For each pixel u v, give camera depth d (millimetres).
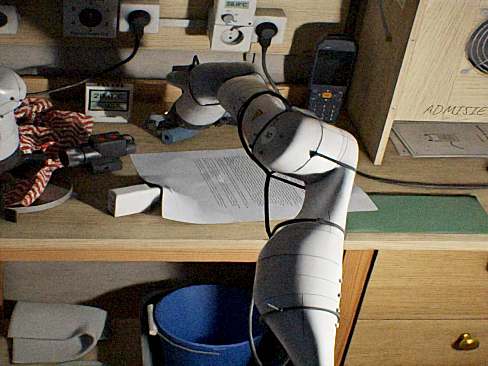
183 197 1598
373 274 1660
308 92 1878
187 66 1706
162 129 1754
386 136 1743
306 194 1232
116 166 1676
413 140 1873
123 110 1821
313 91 1857
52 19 1800
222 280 2325
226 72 1461
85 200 1589
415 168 1788
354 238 1563
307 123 1188
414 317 1745
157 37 1848
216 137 1823
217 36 1762
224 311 2150
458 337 1796
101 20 1747
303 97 1965
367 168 1771
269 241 1135
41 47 1856
